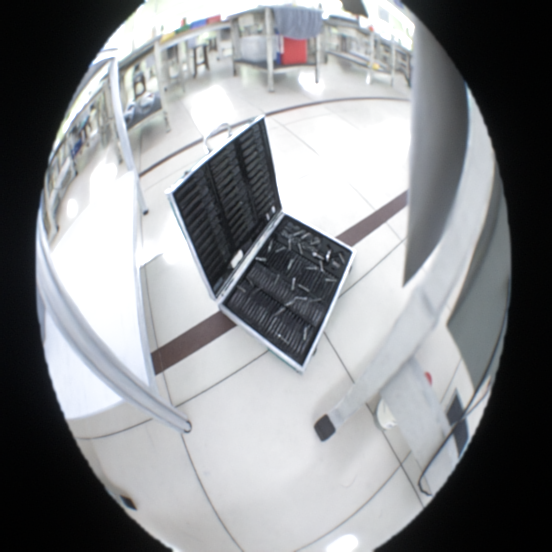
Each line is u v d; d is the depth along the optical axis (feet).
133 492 1.147
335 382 1.917
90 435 1.341
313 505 1.313
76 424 1.277
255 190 2.473
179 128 5.124
